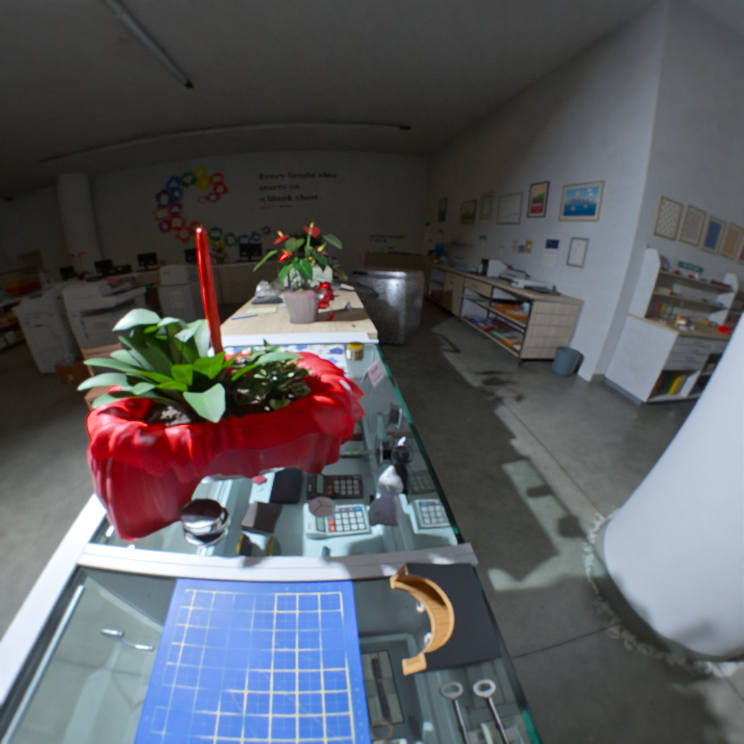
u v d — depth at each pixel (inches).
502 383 114.18
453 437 83.15
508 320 180.80
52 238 271.62
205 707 7.50
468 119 168.18
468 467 72.00
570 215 113.33
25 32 48.04
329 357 40.13
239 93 130.72
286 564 14.33
